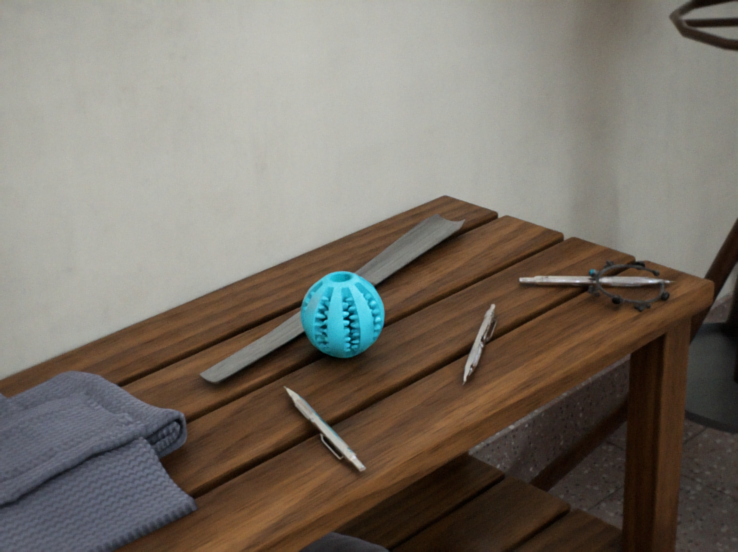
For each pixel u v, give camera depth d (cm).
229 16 120.0
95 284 118.0
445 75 142.3
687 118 178.0
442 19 139.5
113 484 93.2
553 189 161.5
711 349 164.9
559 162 160.8
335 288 109.7
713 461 177.2
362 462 98.3
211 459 99.6
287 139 129.0
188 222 123.4
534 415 170.5
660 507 130.2
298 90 128.3
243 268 129.7
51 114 110.0
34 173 110.5
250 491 95.6
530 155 156.4
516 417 106.8
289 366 112.3
